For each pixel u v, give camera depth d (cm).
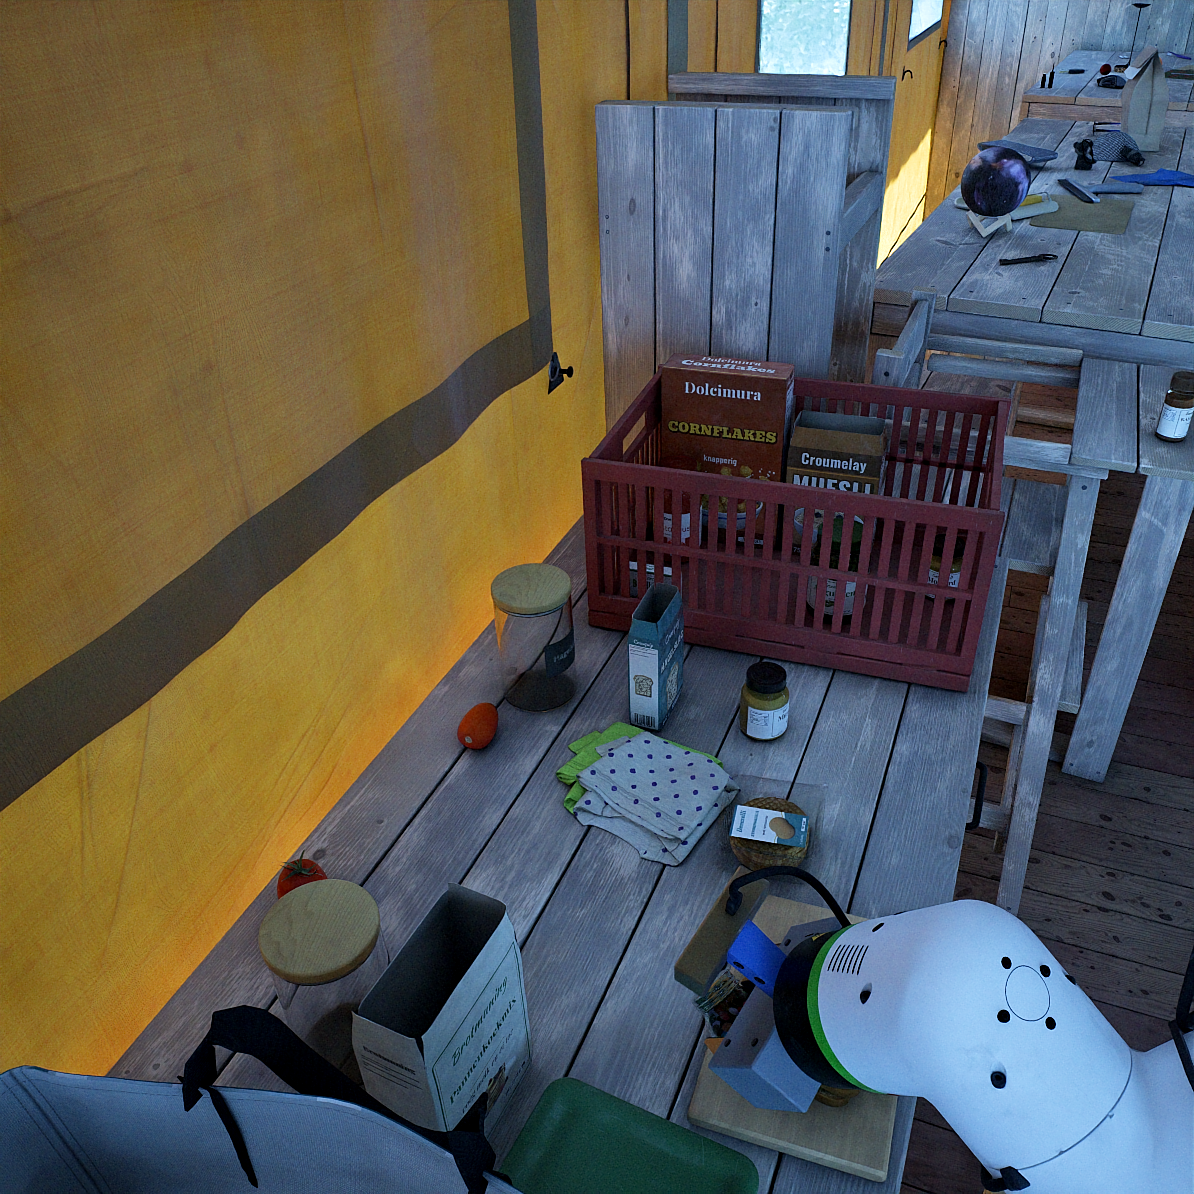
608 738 128.6
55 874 91.0
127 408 87.2
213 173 91.1
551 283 162.1
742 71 232.2
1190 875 214.9
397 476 129.2
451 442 137.9
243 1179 62.8
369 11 106.2
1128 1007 190.0
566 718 134.3
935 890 108.6
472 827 118.9
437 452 135.4
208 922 112.1
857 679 138.5
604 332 177.0
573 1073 93.1
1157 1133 50.6
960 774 122.7
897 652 134.9
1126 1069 52.7
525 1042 90.9
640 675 126.9
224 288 95.1
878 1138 85.1
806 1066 65.6
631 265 168.4
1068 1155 51.0
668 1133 80.8
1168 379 176.3
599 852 115.0
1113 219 240.5
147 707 97.9
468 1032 78.9
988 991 52.0
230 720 109.7
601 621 149.3
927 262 217.0
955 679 133.9
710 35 207.9
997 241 228.6
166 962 107.1
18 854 86.8
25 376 77.5
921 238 232.5
